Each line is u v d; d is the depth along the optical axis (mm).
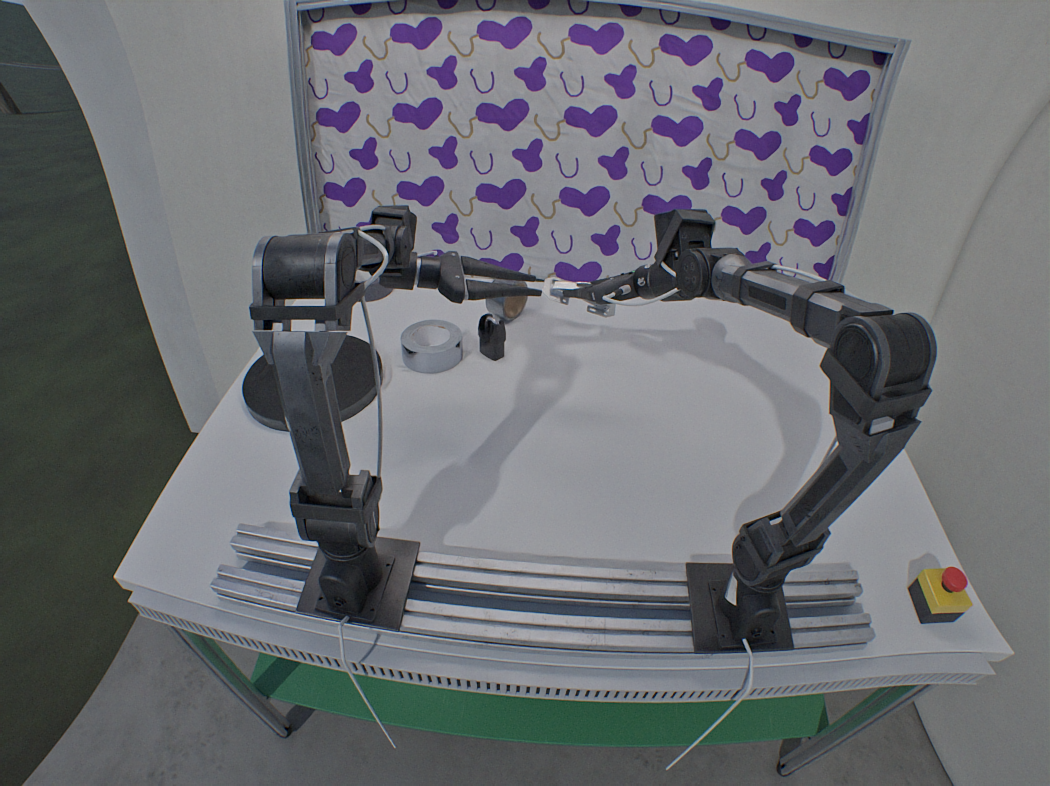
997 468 1086
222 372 1843
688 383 1103
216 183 1386
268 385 1018
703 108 1093
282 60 1158
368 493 583
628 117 1133
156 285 1626
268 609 669
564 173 1239
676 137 1151
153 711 1187
